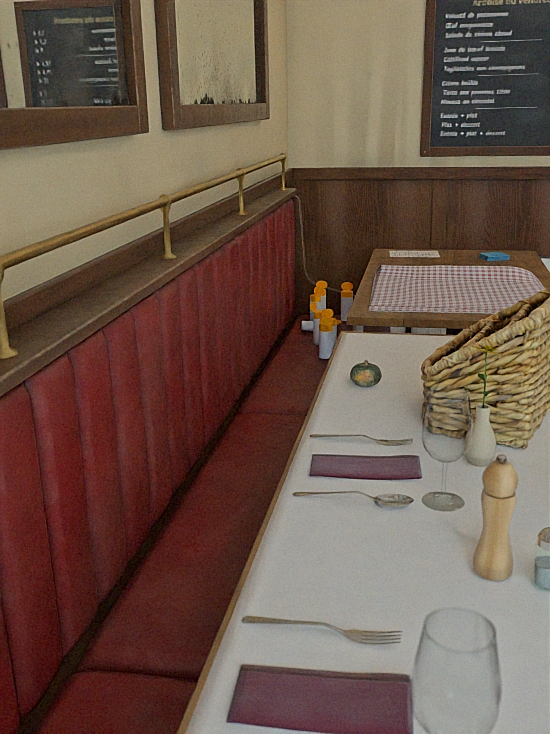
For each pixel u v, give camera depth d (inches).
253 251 106.85
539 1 138.93
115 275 69.99
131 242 74.82
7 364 46.26
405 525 48.45
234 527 70.89
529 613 39.93
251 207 113.81
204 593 61.36
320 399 69.28
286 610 40.58
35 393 49.02
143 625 57.97
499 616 39.75
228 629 39.21
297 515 49.90
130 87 71.88
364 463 56.31
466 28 142.57
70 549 54.09
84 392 55.69
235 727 33.04
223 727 33.06
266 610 40.62
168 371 73.89
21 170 55.18
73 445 53.95
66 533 53.33
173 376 75.22
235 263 96.82
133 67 71.25
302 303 143.23
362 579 43.07
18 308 53.75
